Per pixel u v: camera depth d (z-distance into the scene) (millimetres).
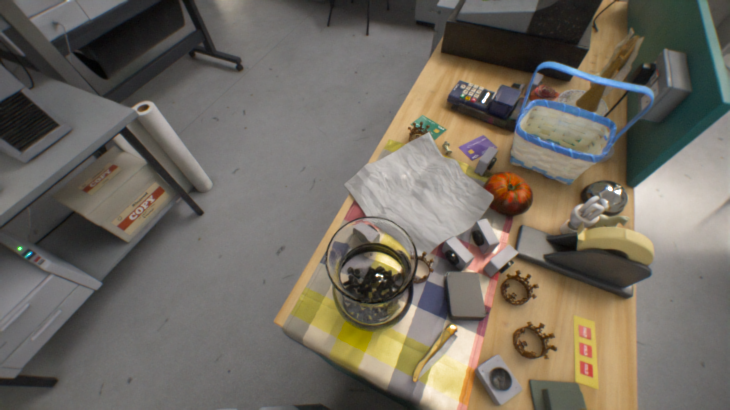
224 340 1403
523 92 906
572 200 695
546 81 931
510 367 517
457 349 533
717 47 600
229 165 1983
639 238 493
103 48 1883
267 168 1961
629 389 495
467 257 577
